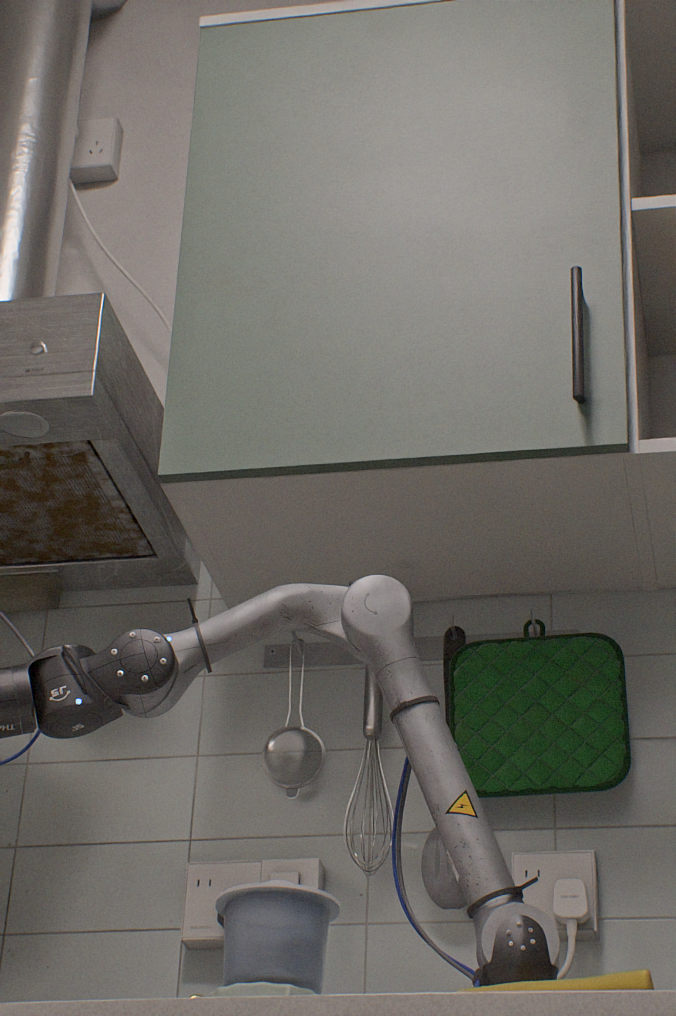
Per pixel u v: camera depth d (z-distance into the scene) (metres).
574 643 2.212
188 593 2.391
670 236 2.219
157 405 2.266
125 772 2.288
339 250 2.200
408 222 2.201
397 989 2.103
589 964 2.078
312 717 2.278
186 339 2.178
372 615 1.879
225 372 2.146
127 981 2.163
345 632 1.903
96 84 2.842
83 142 2.747
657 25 2.380
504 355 2.089
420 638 2.299
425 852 2.135
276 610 1.909
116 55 2.863
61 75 2.595
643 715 2.204
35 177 2.498
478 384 2.077
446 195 2.210
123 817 2.260
